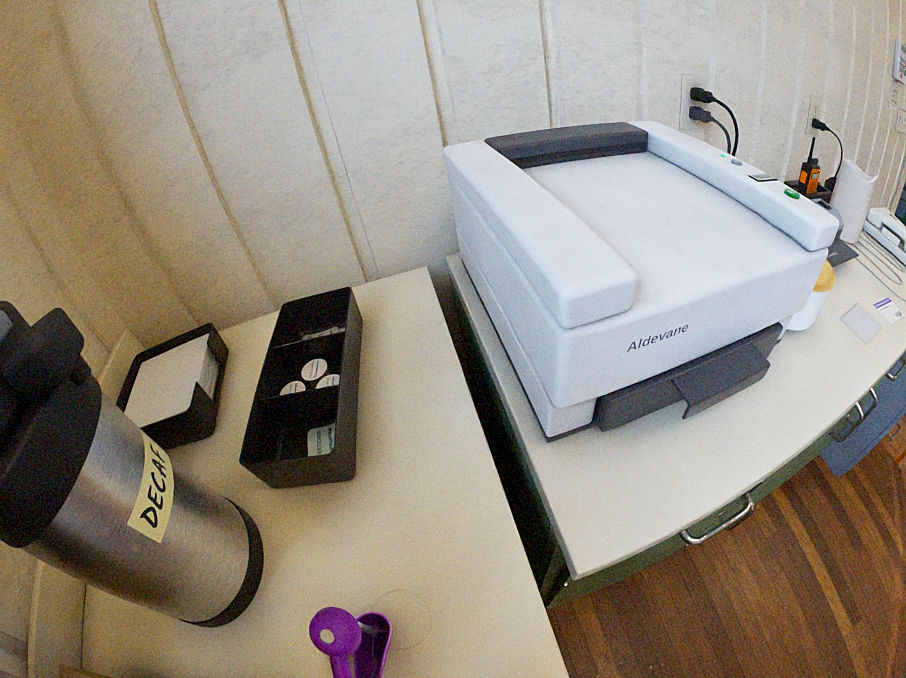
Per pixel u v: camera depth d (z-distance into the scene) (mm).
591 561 273
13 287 284
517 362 400
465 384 436
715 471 301
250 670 222
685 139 415
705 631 730
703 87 509
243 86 390
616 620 841
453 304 736
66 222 396
